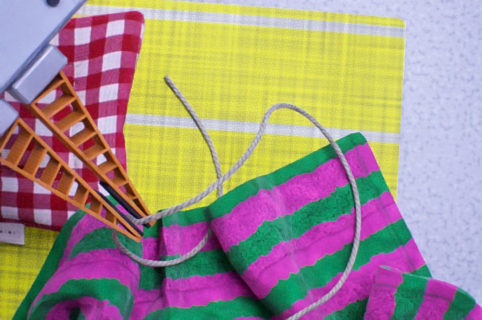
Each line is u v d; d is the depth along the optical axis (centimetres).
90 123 45.6
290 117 58.3
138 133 58.3
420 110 58.5
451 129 58.4
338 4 59.1
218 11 58.9
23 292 57.5
